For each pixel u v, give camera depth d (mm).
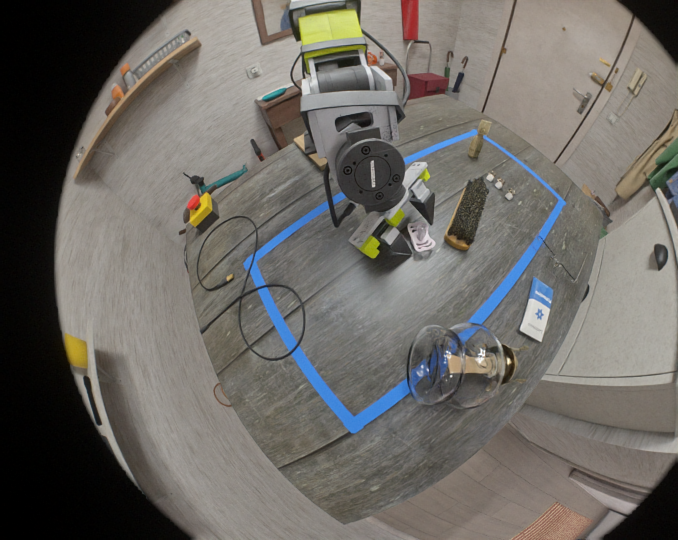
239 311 267
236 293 282
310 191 375
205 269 295
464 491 575
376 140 126
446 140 467
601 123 623
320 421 214
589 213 408
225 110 568
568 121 860
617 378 145
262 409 208
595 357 237
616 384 139
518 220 367
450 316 286
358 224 344
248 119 725
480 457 689
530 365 253
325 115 131
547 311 271
